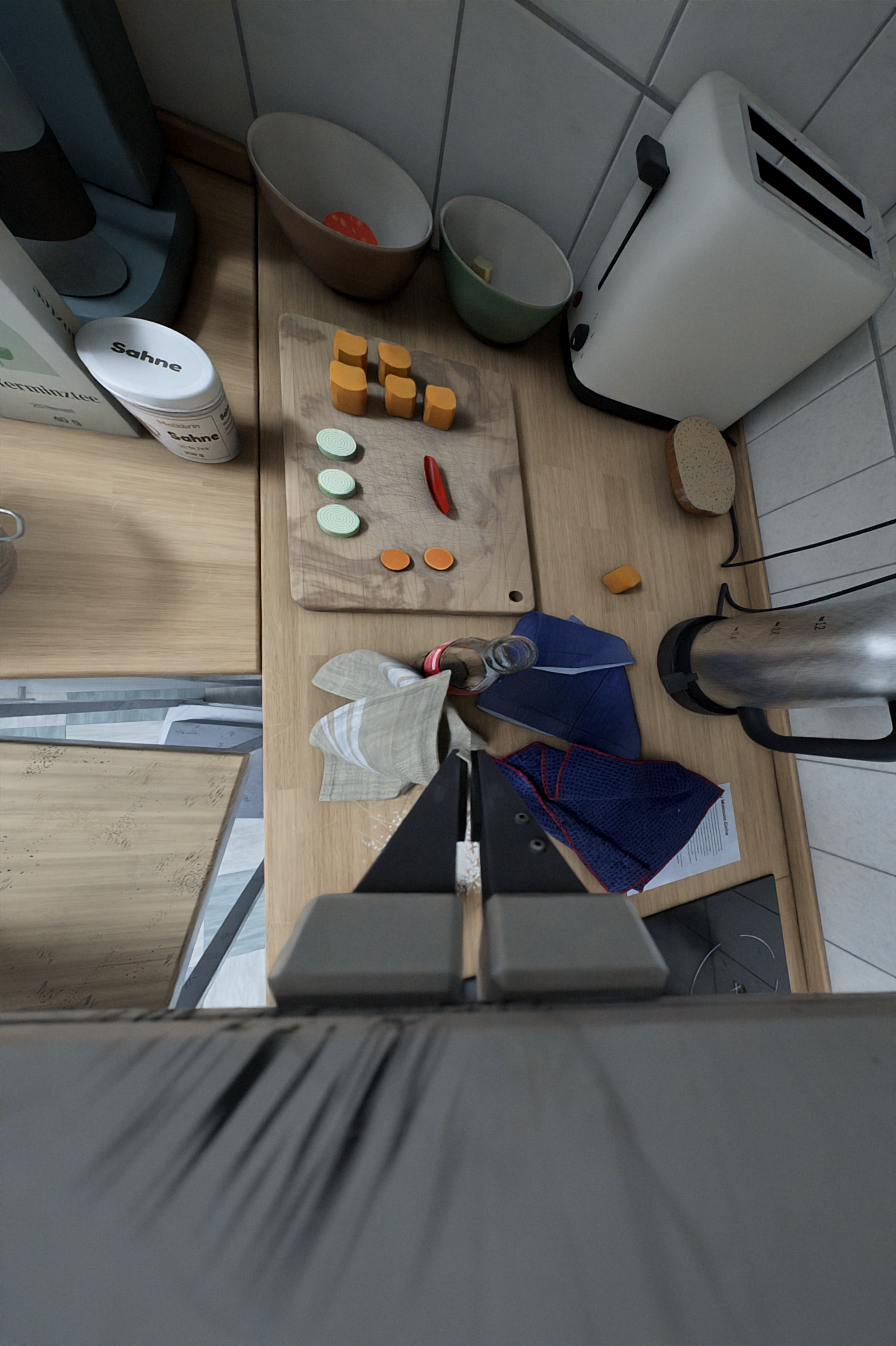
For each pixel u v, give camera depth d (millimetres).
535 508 369
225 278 288
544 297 362
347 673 256
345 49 246
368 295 307
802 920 427
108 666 234
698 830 394
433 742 102
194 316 276
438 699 124
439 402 294
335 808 271
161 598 248
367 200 302
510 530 334
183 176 286
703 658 358
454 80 260
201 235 285
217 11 231
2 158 174
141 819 266
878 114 284
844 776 394
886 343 350
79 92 204
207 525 263
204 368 212
